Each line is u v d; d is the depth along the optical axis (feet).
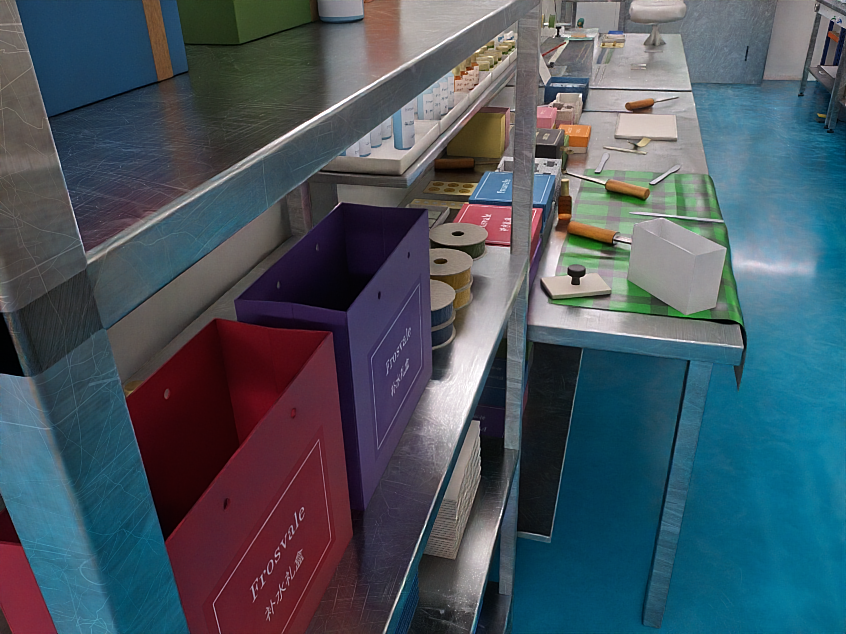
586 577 5.781
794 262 10.868
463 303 3.334
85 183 0.836
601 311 4.421
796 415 7.569
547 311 4.439
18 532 0.724
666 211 5.869
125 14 1.276
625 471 6.873
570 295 4.564
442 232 3.637
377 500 2.230
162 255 0.757
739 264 10.856
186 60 1.462
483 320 3.216
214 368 1.872
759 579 5.720
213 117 1.112
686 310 4.324
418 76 1.568
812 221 12.285
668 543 4.942
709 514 6.353
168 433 1.703
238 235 3.692
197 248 0.818
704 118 18.661
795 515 6.316
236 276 3.717
